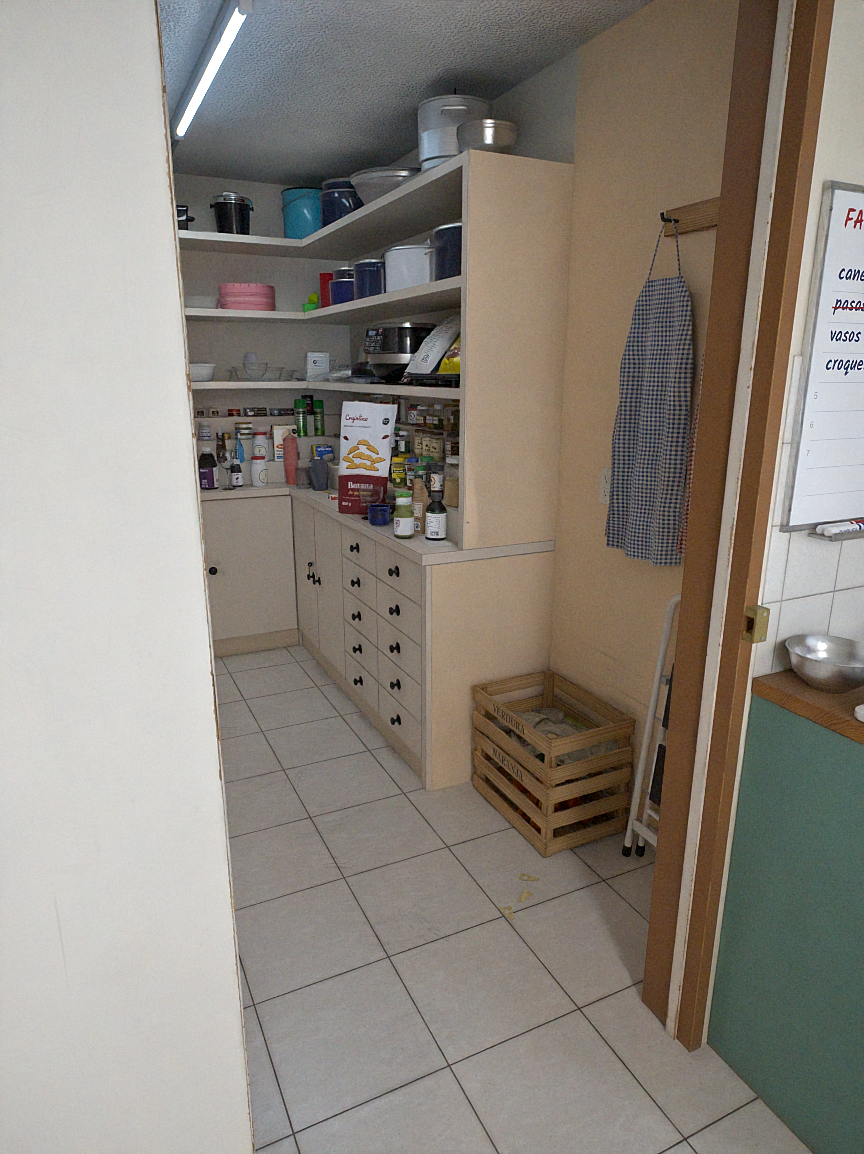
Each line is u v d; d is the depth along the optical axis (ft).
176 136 9.668
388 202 8.953
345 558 10.560
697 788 5.036
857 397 4.475
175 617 2.838
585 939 6.570
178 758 2.976
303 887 7.219
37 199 2.291
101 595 2.665
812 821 4.475
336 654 11.505
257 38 7.236
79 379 2.469
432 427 10.861
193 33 7.133
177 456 2.707
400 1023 5.718
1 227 2.255
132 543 2.685
